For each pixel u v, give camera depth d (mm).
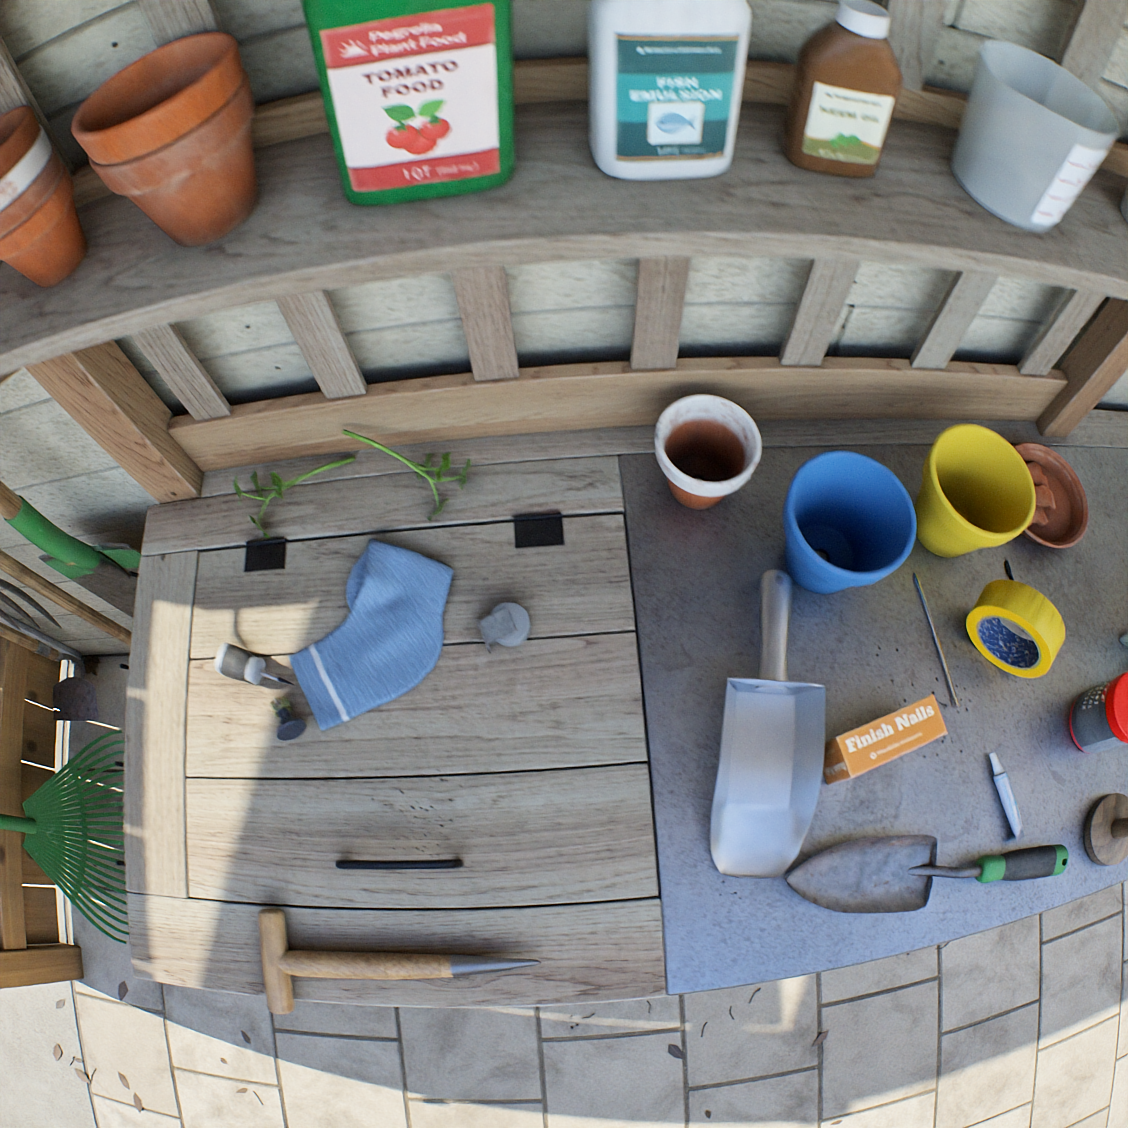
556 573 766
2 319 386
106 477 893
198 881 671
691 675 726
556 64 388
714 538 772
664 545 771
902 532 658
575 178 385
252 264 375
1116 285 368
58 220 347
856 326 725
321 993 633
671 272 592
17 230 320
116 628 1225
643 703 734
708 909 651
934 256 372
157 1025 1370
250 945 649
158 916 657
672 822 680
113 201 416
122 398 634
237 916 659
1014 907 625
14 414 715
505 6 269
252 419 737
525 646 742
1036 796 662
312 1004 1401
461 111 323
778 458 800
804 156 375
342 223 382
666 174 377
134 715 731
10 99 302
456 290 599
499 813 690
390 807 694
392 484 807
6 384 658
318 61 284
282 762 711
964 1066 1269
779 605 689
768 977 625
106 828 1535
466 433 810
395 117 322
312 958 623
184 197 334
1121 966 1299
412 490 803
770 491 788
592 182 383
